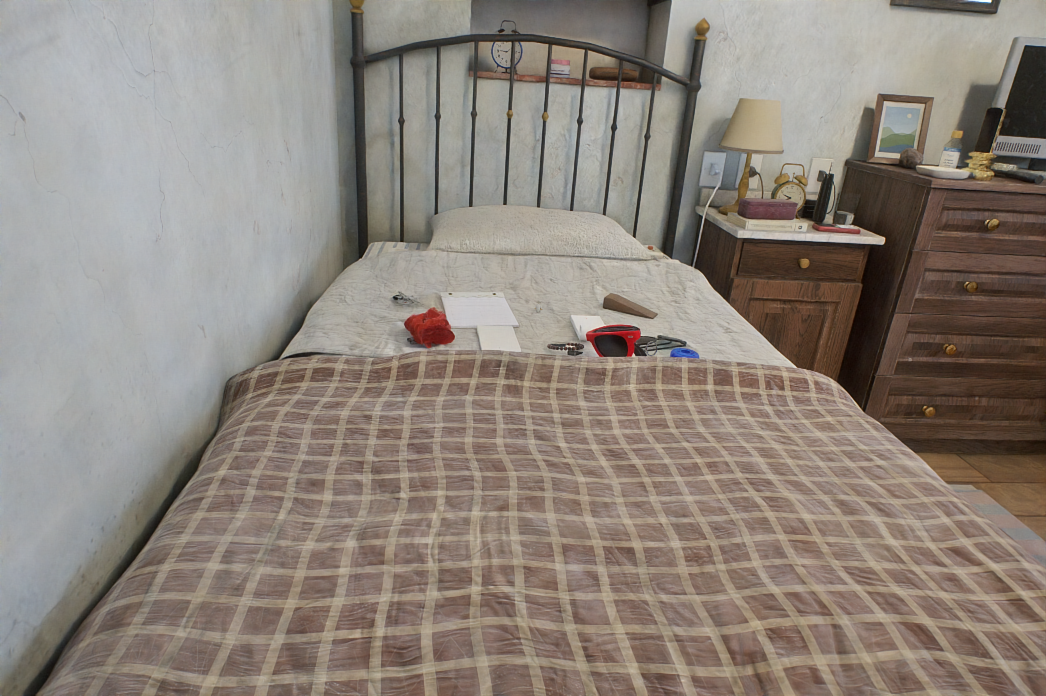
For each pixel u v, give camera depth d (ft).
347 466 2.872
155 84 2.762
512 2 7.151
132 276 2.613
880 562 2.509
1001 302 6.478
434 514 2.602
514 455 3.045
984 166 6.064
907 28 6.789
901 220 6.366
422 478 2.825
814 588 2.343
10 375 1.916
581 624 2.112
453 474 2.869
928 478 3.097
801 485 2.970
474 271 5.634
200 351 3.334
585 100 6.818
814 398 3.791
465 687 1.892
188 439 3.215
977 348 6.662
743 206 6.327
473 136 6.749
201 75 3.239
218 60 3.450
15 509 1.956
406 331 4.455
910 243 6.234
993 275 6.385
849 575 2.426
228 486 2.670
